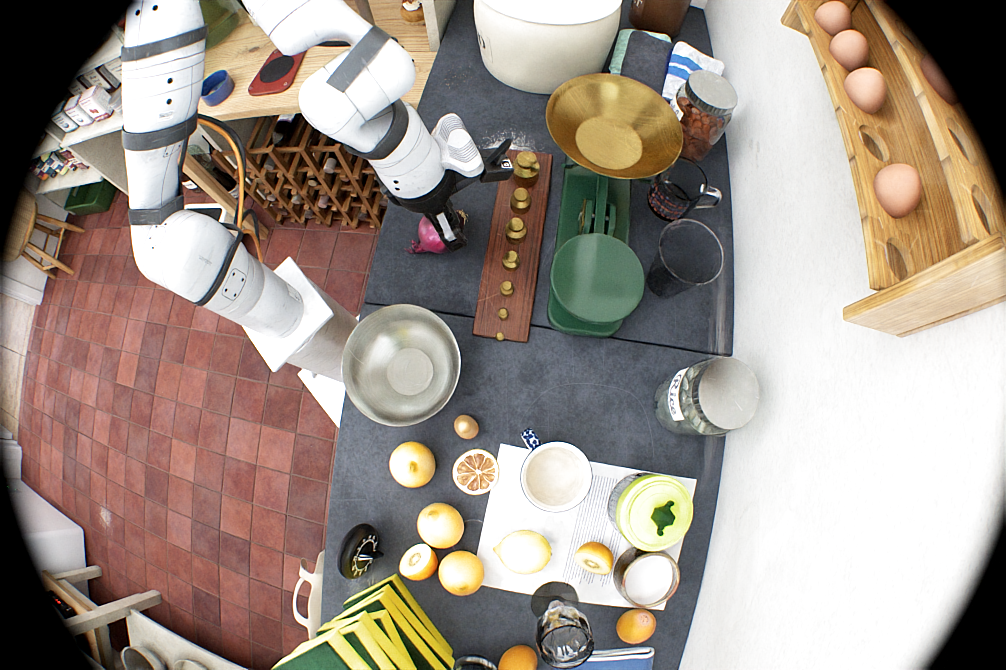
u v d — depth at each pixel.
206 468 1.515
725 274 0.706
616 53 0.755
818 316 0.454
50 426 1.515
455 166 0.488
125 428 1.530
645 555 0.579
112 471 1.495
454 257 0.706
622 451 0.660
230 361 1.584
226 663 1.163
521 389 0.674
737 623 0.487
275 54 0.824
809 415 0.450
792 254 0.522
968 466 0.198
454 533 0.587
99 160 1.248
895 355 0.311
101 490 1.477
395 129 0.390
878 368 0.335
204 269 0.424
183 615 1.401
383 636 0.461
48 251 1.621
